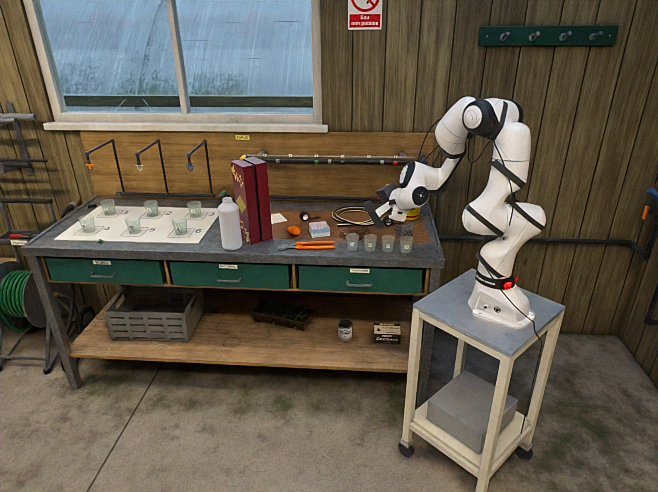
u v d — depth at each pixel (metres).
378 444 2.102
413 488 1.909
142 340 2.422
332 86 2.279
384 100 2.289
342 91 2.286
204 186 2.539
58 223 2.291
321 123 2.382
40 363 2.605
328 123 2.359
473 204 1.532
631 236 2.494
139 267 2.077
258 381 2.463
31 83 2.390
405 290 2.020
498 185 1.479
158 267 2.069
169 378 2.490
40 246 2.087
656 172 2.336
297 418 2.240
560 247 2.553
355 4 2.113
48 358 2.531
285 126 2.348
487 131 1.453
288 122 2.393
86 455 2.066
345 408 2.292
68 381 2.477
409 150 2.364
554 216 2.479
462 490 1.899
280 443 2.112
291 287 2.082
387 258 1.935
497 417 1.582
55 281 2.158
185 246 2.073
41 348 2.720
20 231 2.590
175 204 2.516
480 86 2.226
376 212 1.906
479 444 1.767
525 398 2.339
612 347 2.679
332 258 1.956
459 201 2.484
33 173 2.610
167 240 2.118
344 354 2.310
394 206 1.880
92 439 2.142
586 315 2.734
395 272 1.985
